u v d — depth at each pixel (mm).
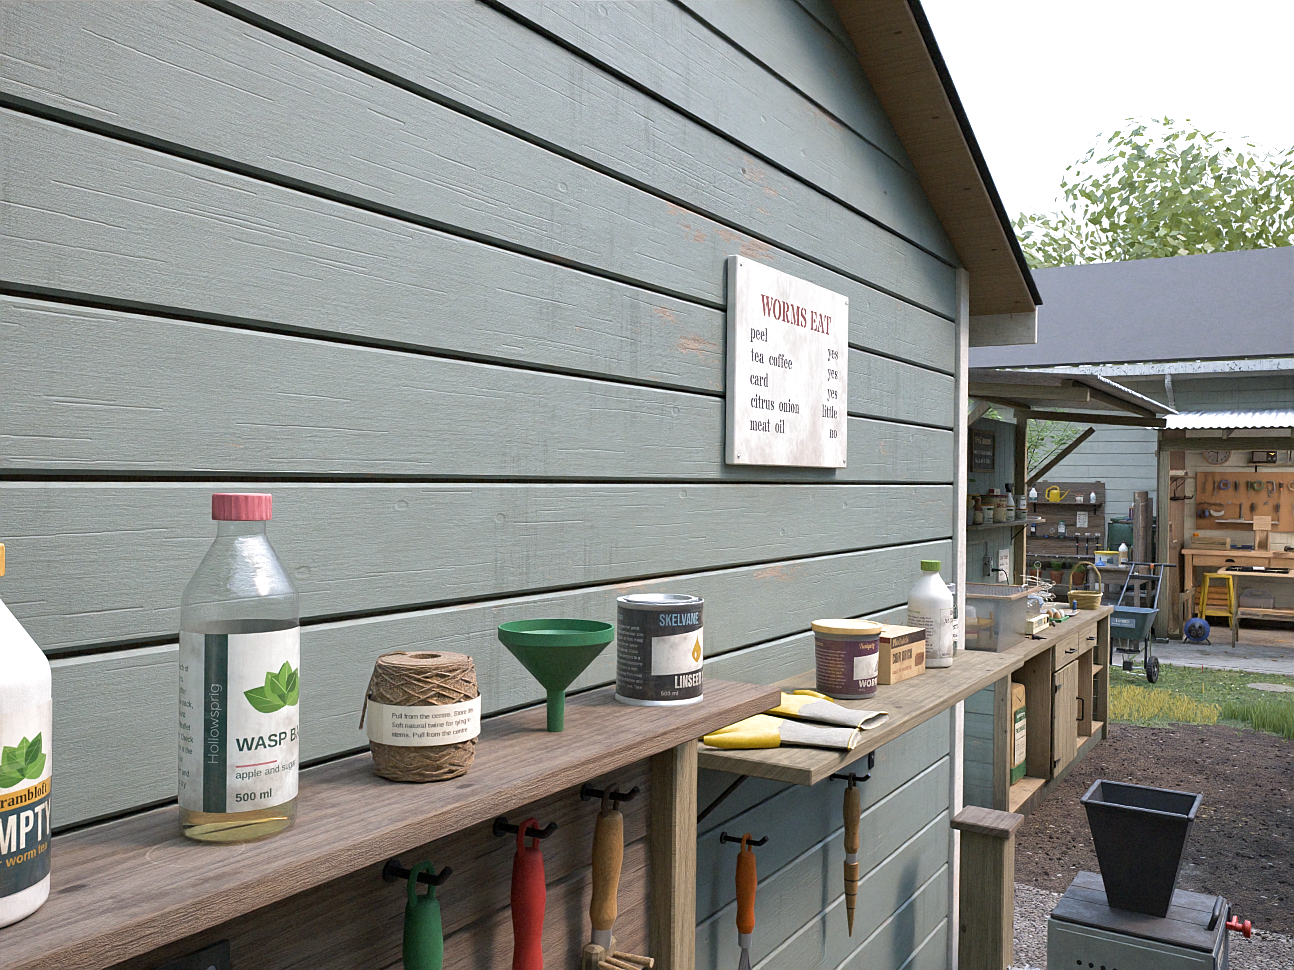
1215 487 13155
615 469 1336
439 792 753
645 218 1387
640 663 1047
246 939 740
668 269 1436
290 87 917
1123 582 10961
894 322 2163
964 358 2527
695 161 1492
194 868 603
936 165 2217
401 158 1027
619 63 1321
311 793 747
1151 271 16829
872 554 2077
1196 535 13187
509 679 1170
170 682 830
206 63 850
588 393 1286
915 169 2243
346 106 969
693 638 1057
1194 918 2457
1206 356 12883
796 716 1438
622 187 1342
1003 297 2622
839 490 1936
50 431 750
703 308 1516
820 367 1814
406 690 769
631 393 1364
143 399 808
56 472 757
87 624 774
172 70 825
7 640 527
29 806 528
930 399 2359
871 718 1431
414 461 1046
